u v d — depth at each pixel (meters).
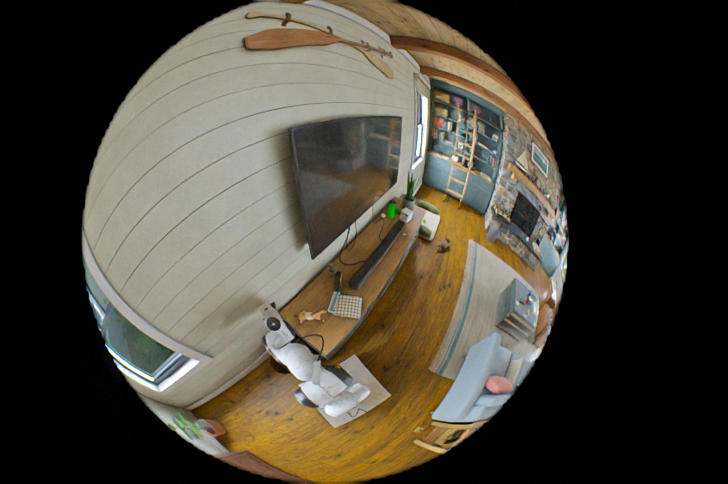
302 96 0.574
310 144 0.615
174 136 0.285
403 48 0.616
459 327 1.275
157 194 0.323
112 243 0.161
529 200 1.140
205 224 0.536
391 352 1.303
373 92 0.889
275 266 0.960
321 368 0.460
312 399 0.359
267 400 0.973
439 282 1.770
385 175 1.308
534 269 1.125
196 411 0.526
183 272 0.507
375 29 0.402
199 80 0.218
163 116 0.199
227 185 0.550
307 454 0.413
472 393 0.344
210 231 0.566
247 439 0.463
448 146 2.720
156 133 0.214
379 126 0.927
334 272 1.303
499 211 1.837
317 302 1.196
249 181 0.619
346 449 0.475
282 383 1.141
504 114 0.784
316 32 0.299
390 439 0.491
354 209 1.128
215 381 0.841
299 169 0.638
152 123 0.174
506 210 1.827
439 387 0.842
